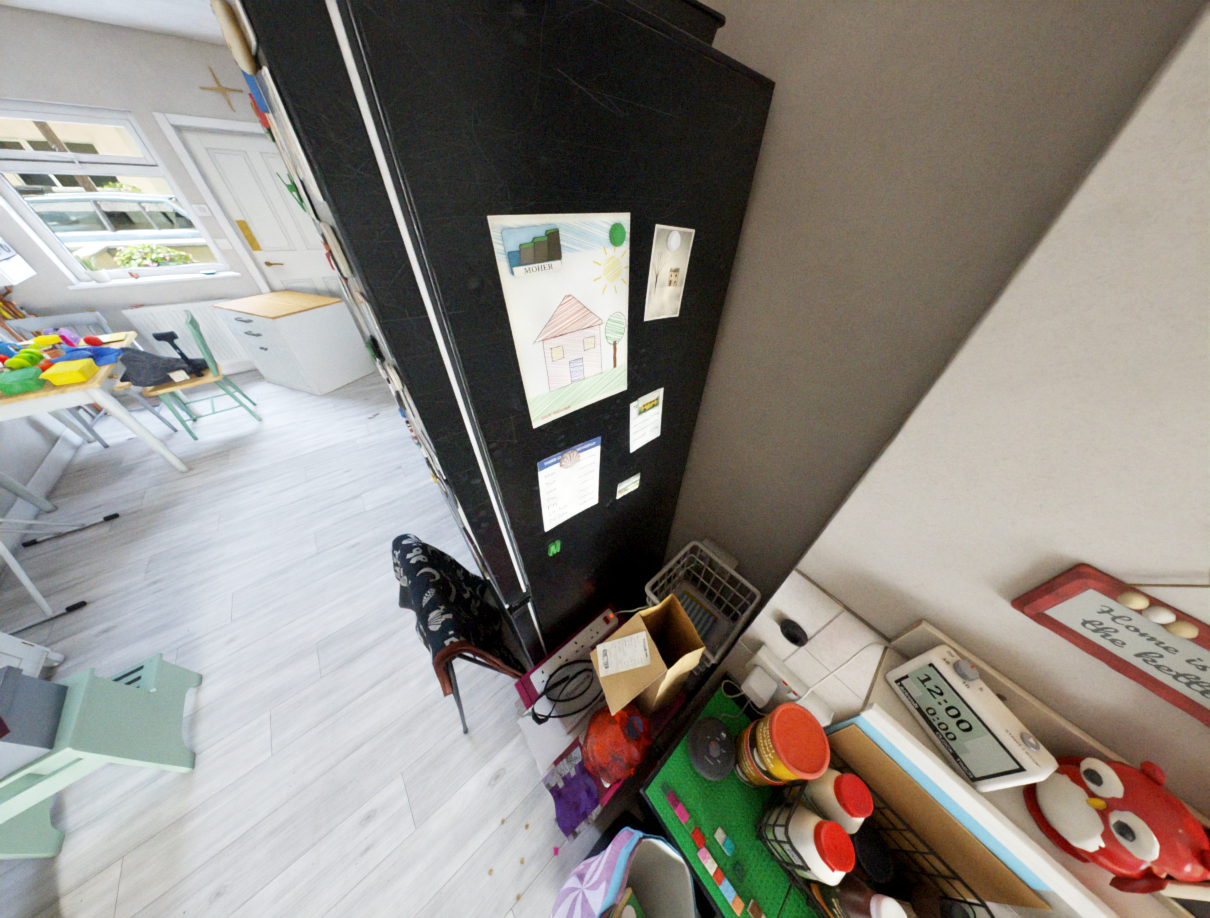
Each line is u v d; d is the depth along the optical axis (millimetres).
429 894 991
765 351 746
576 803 777
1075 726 303
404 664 1466
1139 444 217
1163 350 197
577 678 931
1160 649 241
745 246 687
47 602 1528
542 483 617
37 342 1842
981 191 425
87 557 1717
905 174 471
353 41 233
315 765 1191
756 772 554
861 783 489
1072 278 212
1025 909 415
